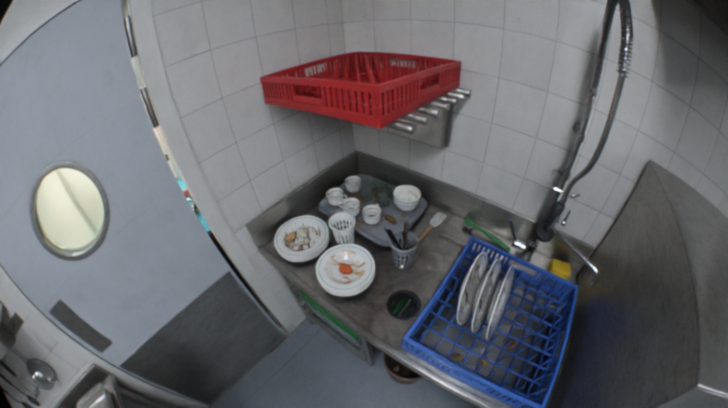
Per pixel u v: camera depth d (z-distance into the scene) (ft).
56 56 0.591
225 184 2.872
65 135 1.017
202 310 3.104
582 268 2.858
